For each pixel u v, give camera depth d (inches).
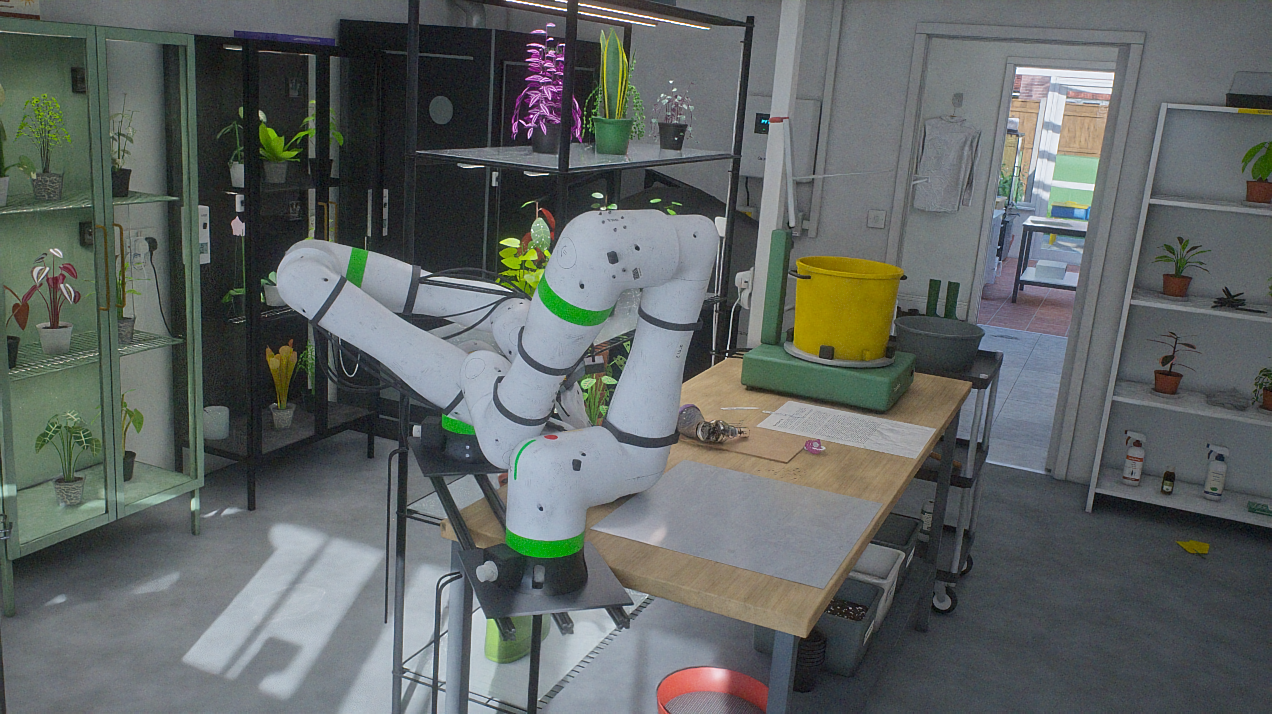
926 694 132.95
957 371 150.55
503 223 193.67
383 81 180.57
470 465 95.31
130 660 127.59
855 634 114.43
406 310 92.74
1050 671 140.67
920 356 150.77
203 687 123.28
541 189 203.91
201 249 153.59
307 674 127.26
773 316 132.46
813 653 110.85
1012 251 513.15
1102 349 205.68
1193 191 193.42
